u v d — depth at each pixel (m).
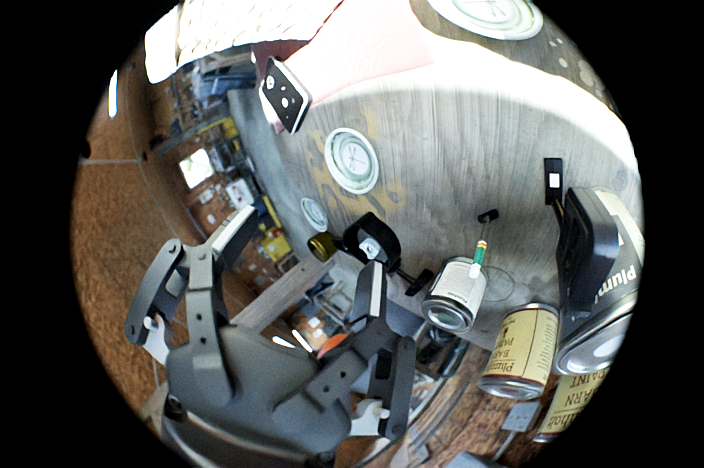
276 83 0.197
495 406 0.293
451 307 0.155
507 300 0.173
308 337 6.899
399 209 0.236
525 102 0.058
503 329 0.160
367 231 0.261
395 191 0.222
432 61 0.087
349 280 3.845
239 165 4.347
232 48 1.361
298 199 0.465
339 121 0.207
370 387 0.067
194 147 2.999
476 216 0.158
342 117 0.199
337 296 6.001
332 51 0.130
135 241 0.728
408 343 0.072
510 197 0.118
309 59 0.153
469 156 0.129
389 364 0.079
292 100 0.204
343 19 0.086
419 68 0.101
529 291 0.137
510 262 0.148
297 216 3.705
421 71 0.102
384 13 0.065
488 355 0.797
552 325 0.091
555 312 0.101
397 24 0.071
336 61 0.139
